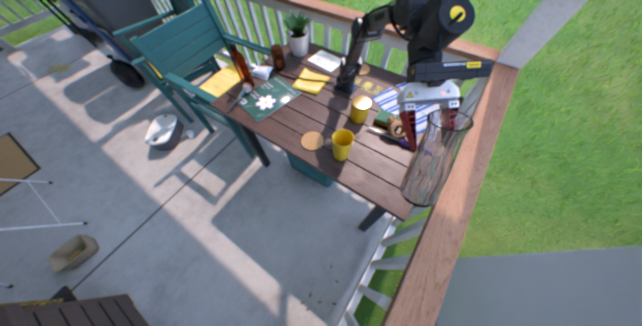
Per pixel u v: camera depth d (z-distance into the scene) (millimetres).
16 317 754
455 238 492
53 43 2741
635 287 412
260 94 1023
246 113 971
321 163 816
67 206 1539
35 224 1479
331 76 1078
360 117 870
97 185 1619
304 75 1079
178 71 1334
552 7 631
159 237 1394
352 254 1288
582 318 481
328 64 1129
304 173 1553
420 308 427
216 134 1826
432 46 343
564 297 527
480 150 611
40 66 2483
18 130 1960
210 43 1431
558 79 1942
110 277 1283
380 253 1093
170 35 1222
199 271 1278
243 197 1513
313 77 1073
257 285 1226
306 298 1182
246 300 1190
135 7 1764
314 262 1275
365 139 865
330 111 954
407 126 385
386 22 477
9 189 1630
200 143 1783
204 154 1723
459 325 876
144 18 1851
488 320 737
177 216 1462
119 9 1689
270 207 1465
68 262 1324
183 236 1390
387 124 876
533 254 634
